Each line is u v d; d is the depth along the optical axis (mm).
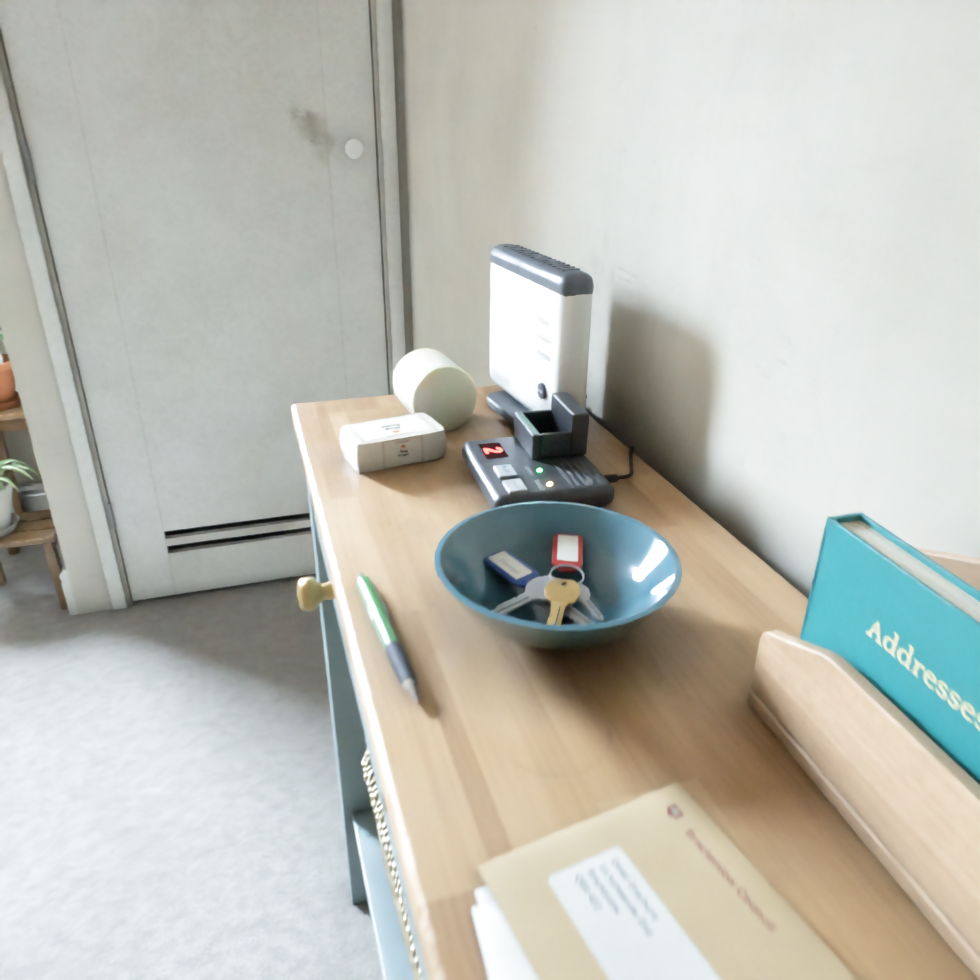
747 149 580
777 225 559
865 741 352
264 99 1543
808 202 526
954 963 311
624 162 760
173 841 1307
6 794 1393
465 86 1211
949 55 412
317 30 1520
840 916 328
